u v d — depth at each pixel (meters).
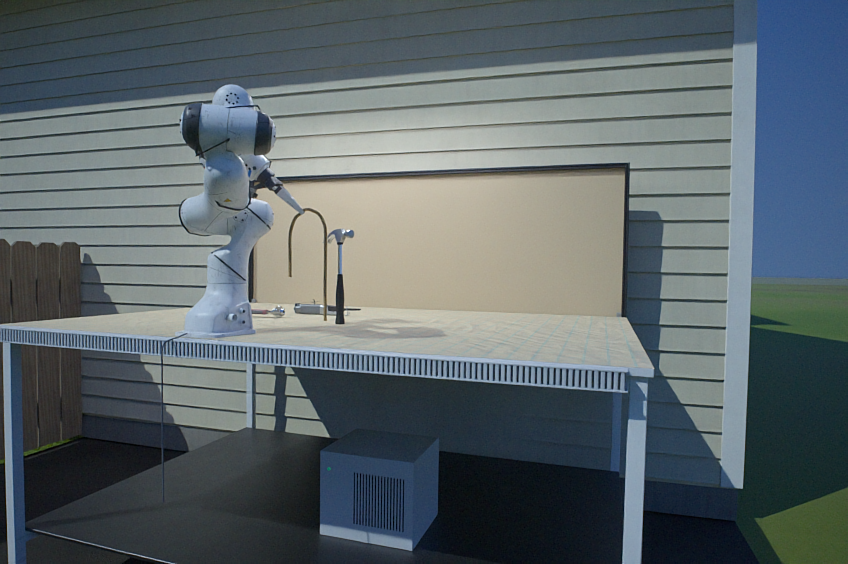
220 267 1.533
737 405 2.319
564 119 2.493
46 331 1.551
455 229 2.544
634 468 1.113
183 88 3.076
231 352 1.358
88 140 3.275
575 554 1.620
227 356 1.362
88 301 3.311
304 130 2.864
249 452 2.473
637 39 2.405
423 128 2.689
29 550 2.019
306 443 2.617
